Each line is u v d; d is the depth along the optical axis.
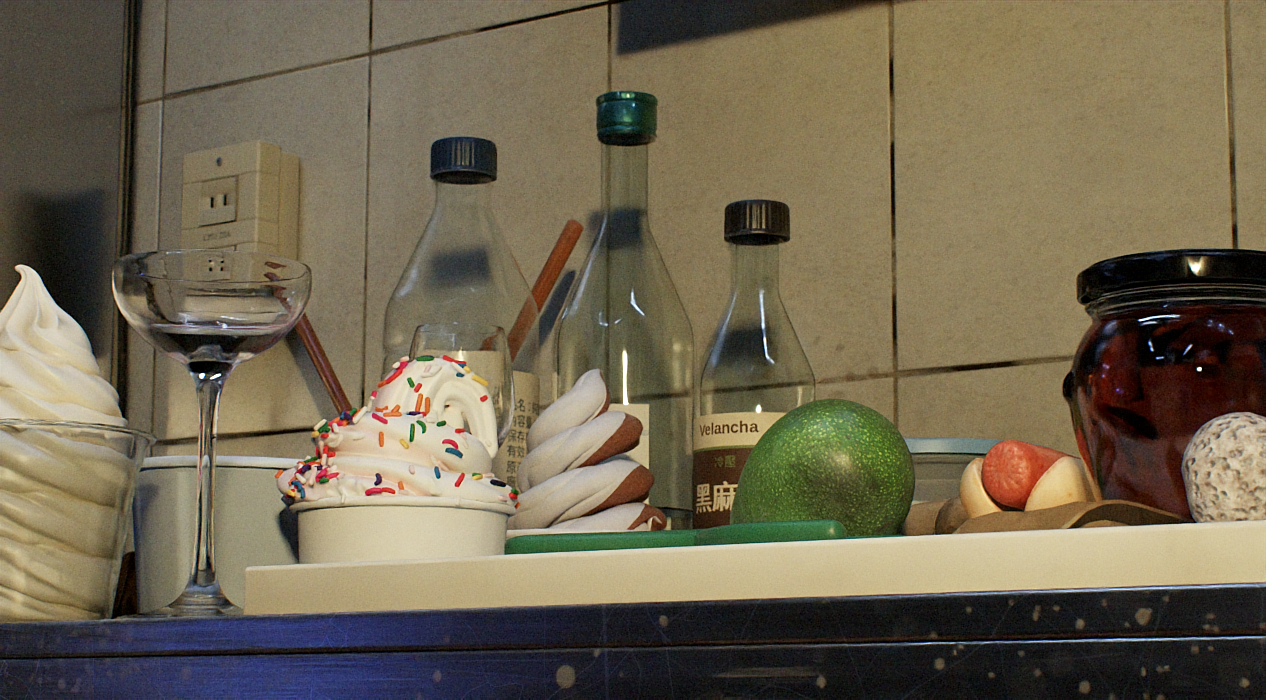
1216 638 0.557
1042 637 0.584
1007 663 0.588
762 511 0.830
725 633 0.638
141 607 1.033
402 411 0.948
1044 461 0.759
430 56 1.627
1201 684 0.558
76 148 1.734
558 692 0.669
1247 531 0.605
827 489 0.813
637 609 0.656
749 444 1.136
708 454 1.146
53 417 0.910
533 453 1.094
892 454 0.818
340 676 0.718
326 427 0.937
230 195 1.658
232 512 1.008
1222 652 0.556
